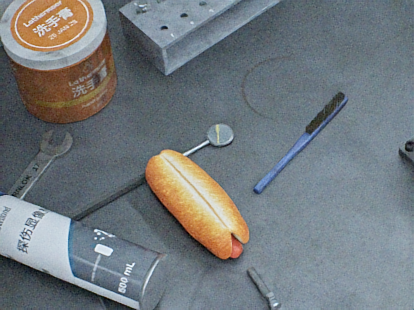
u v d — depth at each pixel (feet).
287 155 3.673
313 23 4.103
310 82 3.917
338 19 4.118
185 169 3.455
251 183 3.636
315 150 3.725
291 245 3.486
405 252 3.475
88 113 3.779
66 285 3.381
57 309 3.326
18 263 3.427
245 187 3.625
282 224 3.536
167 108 3.834
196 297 3.363
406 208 3.581
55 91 3.615
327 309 3.343
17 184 3.596
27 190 3.582
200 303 3.350
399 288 3.392
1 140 3.737
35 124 3.783
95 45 3.554
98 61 3.628
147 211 3.560
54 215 3.301
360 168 3.680
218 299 3.360
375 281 3.407
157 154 3.706
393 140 3.757
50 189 3.610
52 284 3.382
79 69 3.564
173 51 3.983
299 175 3.659
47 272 3.279
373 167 3.684
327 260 3.453
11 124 3.783
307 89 3.896
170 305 3.344
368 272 3.427
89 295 3.360
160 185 3.443
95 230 3.275
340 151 3.724
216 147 3.728
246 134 3.765
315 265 3.441
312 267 3.436
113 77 3.819
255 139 3.752
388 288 3.392
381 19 4.122
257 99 3.864
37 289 3.369
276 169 3.637
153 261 3.182
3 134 3.754
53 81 3.566
